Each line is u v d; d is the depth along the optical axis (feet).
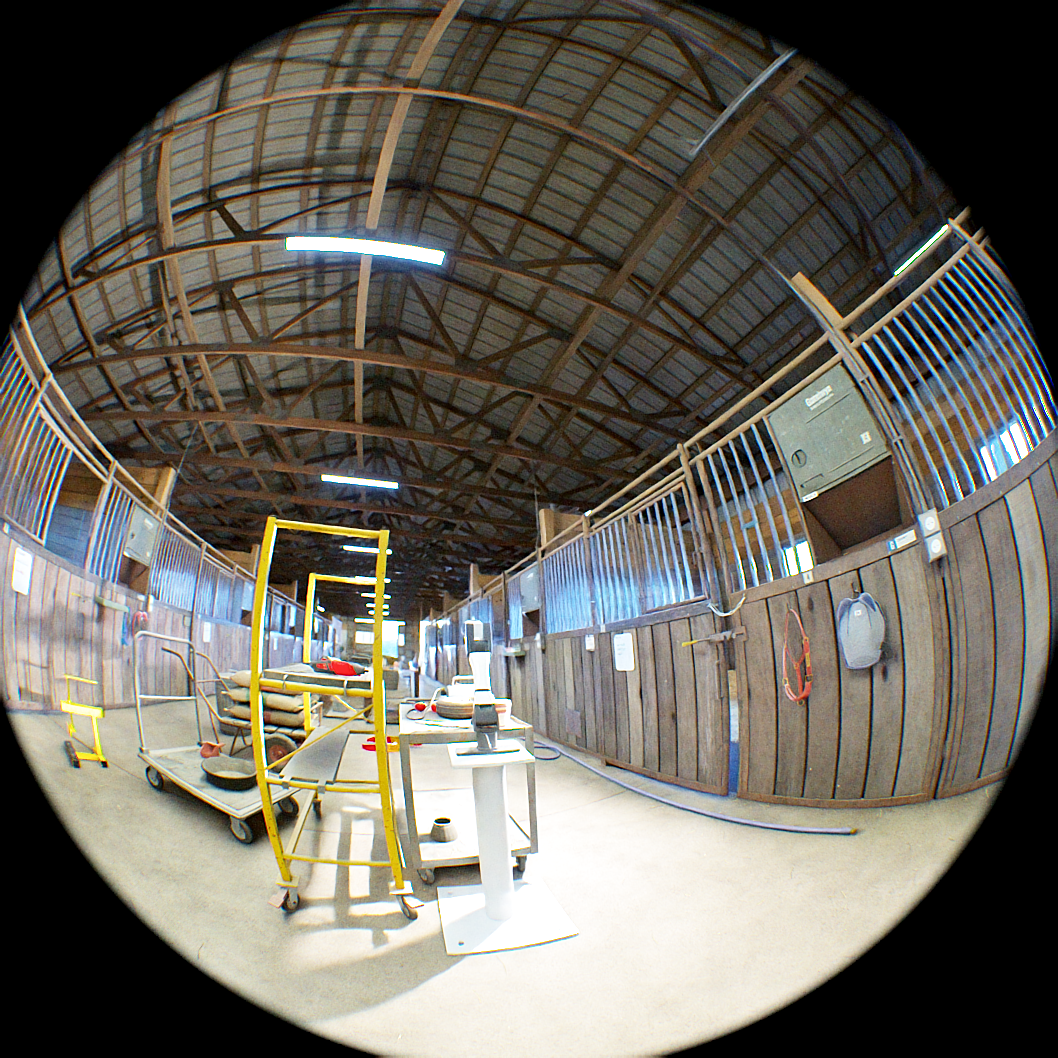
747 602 4.999
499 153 6.903
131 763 2.047
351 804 4.681
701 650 5.604
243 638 15.510
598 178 7.233
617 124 5.074
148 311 5.733
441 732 3.593
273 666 20.149
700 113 3.601
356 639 70.953
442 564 32.034
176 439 13.207
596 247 9.778
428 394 19.232
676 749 5.545
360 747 8.745
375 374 17.922
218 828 2.121
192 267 6.065
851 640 3.047
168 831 1.246
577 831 4.150
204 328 9.047
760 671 4.464
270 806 1.929
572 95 4.307
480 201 8.598
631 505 8.514
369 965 0.826
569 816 4.767
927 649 1.804
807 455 4.078
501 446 14.677
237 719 5.565
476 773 2.728
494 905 2.019
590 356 14.446
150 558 6.944
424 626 49.563
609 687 8.021
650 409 16.111
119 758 1.847
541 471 23.264
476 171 7.667
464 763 2.535
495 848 2.359
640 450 18.402
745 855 2.250
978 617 1.067
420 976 0.845
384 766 2.663
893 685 2.177
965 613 1.306
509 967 1.120
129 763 1.991
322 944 0.901
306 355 8.255
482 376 10.421
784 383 11.750
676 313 11.207
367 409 20.740
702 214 7.224
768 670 4.321
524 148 6.622
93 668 3.058
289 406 11.415
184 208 3.467
